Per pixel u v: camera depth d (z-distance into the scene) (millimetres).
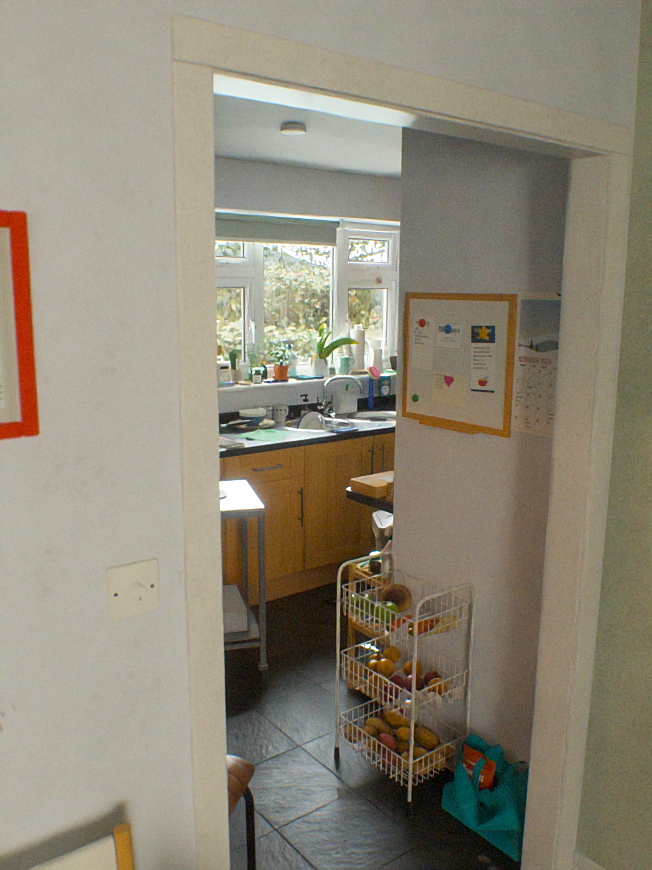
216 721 1290
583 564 1937
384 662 2623
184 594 1229
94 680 1153
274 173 4416
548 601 2032
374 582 3056
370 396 5040
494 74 1482
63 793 1148
